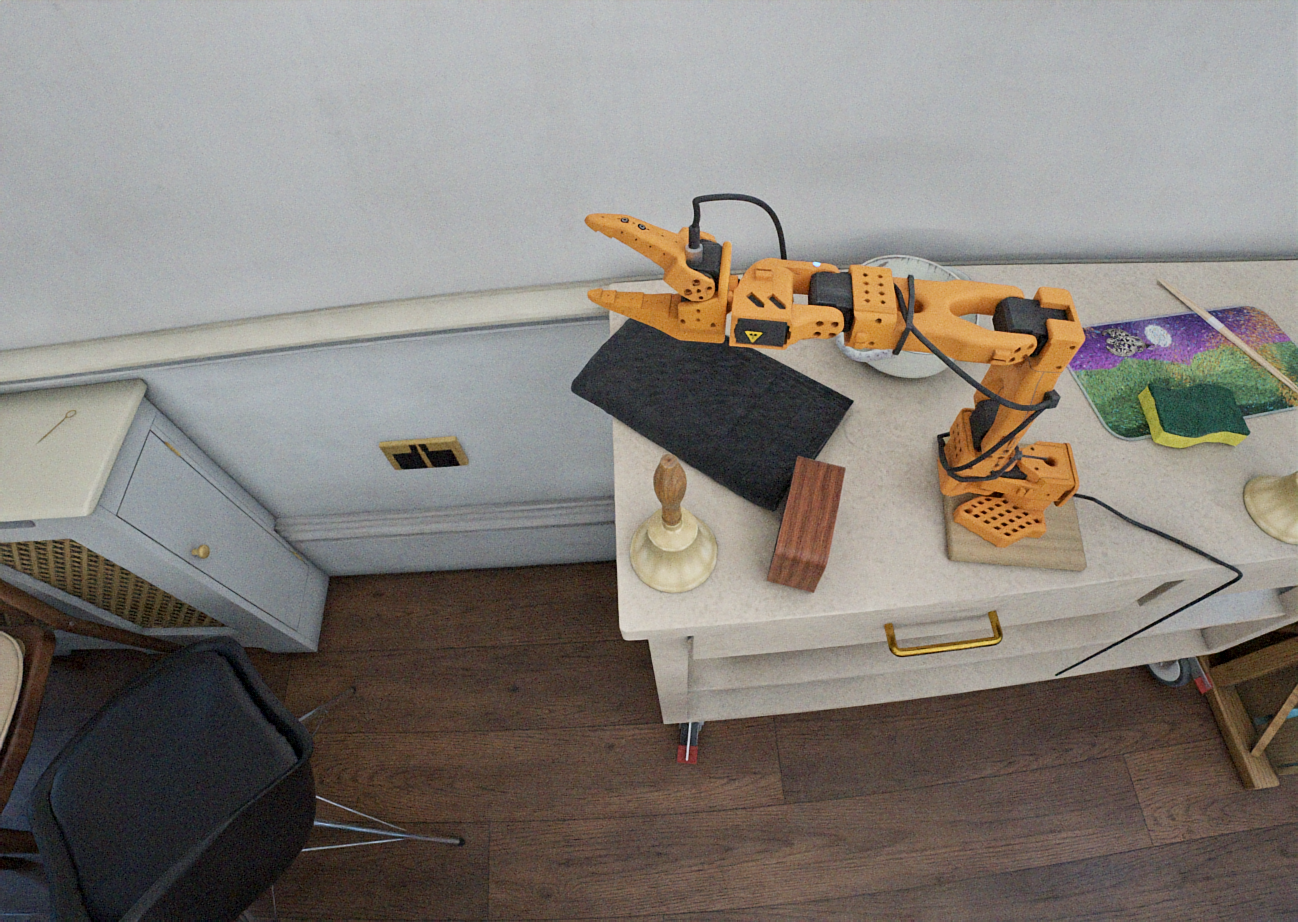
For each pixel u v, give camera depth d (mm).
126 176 641
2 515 799
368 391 1005
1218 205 771
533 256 805
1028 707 1326
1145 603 718
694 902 1163
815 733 1327
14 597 941
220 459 1135
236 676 954
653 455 666
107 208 671
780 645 702
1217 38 586
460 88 610
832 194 751
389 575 1550
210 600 1145
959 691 1193
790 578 564
